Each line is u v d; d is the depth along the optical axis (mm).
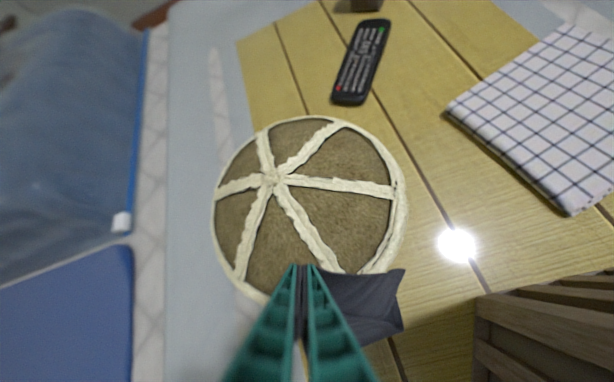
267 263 177
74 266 405
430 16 375
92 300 363
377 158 198
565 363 130
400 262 256
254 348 61
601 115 238
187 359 289
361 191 174
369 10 417
